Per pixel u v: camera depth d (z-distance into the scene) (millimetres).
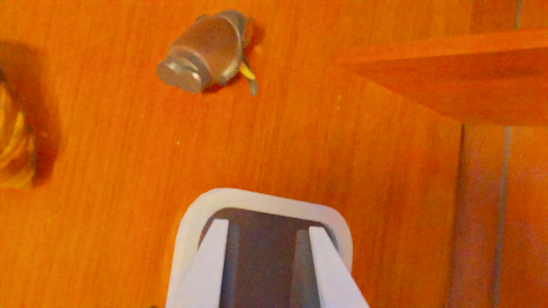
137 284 458
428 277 671
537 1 676
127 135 451
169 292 474
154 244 466
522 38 473
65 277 425
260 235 528
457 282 695
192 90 445
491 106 621
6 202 400
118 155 447
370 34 606
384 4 617
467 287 688
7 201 401
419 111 655
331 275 104
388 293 631
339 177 585
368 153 608
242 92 513
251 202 510
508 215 672
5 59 398
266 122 529
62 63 420
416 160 654
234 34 461
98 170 438
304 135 556
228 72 466
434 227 675
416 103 652
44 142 414
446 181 687
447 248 690
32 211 411
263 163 528
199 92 444
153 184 464
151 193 464
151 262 465
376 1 610
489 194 684
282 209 531
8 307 403
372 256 615
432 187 672
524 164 668
